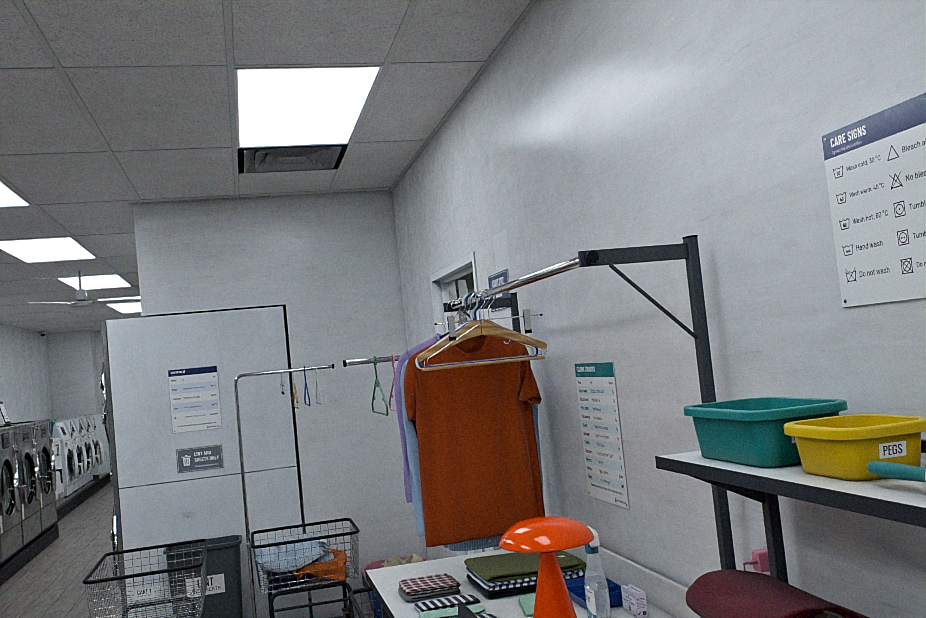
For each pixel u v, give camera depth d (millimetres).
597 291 2739
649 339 2417
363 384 5938
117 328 5608
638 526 2591
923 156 1411
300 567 5061
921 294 1439
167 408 5640
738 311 1974
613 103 2515
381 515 5900
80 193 5257
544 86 3040
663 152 2251
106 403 5645
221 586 5380
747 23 1852
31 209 5569
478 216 3994
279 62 3384
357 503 5869
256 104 3860
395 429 5965
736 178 1938
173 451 5629
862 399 1603
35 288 9545
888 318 1522
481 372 3096
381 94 3907
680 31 2120
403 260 5880
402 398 3110
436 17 3091
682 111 2142
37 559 8979
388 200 6075
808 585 1810
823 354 1699
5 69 3183
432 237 4959
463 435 3072
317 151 4956
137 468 5572
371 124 4374
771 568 1812
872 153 1520
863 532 1632
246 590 5668
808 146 1691
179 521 5606
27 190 5055
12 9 2710
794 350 1787
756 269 1893
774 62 1773
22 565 8631
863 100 1538
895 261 1489
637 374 2510
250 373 5298
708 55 2008
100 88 3481
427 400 3058
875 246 1532
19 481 8761
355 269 5985
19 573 8350
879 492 1214
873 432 1287
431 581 2836
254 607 5202
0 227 6046
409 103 4084
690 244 2029
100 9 2768
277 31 3078
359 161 5135
